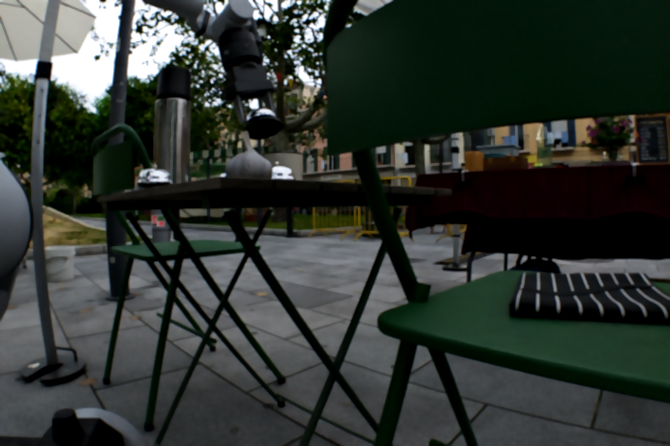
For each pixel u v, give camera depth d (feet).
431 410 3.146
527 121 0.660
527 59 0.645
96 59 21.548
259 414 3.111
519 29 0.649
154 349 4.518
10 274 1.195
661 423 2.335
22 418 2.478
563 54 0.595
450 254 13.985
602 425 2.516
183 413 3.022
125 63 6.922
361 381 3.819
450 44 0.771
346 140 1.094
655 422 2.371
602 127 5.432
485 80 0.714
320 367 4.199
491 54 0.699
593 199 4.553
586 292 1.299
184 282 9.011
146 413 2.700
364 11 7.684
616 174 4.331
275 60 41.639
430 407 3.202
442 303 1.410
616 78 0.537
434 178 6.292
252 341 3.481
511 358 0.879
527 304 1.177
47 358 3.373
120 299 3.568
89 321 5.436
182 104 2.279
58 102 73.216
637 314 0.981
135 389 3.373
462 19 0.740
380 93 0.964
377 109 0.977
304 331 1.633
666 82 0.482
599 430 2.464
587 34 0.561
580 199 4.678
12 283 1.205
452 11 0.758
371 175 1.320
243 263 2.918
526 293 1.311
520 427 2.711
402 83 0.896
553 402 3.031
